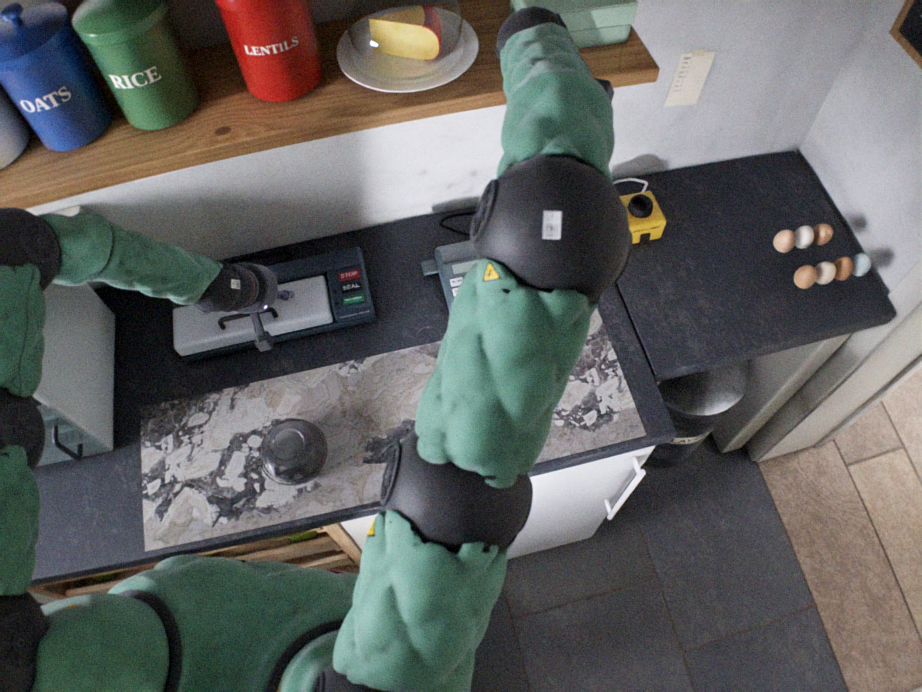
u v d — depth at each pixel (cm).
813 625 180.7
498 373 40.3
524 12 63.5
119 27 69.2
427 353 123.5
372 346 124.5
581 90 44.7
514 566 191.5
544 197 37.5
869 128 124.7
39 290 60.2
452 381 41.3
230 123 83.8
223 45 92.2
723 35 114.6
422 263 131.4
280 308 121.0
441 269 127.7
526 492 44.8
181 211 121.1
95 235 69.3
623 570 190.4
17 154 81.9
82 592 134.9
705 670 176.0
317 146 116.1
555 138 41.8
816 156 144.9
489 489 42.1
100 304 121.3
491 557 43.2
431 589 41.7
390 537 43.2
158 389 120.6
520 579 189.7
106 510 109.3
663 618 183.4
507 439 41.6
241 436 115.8
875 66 118.4
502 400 40.7
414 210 138.4
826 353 148.5
